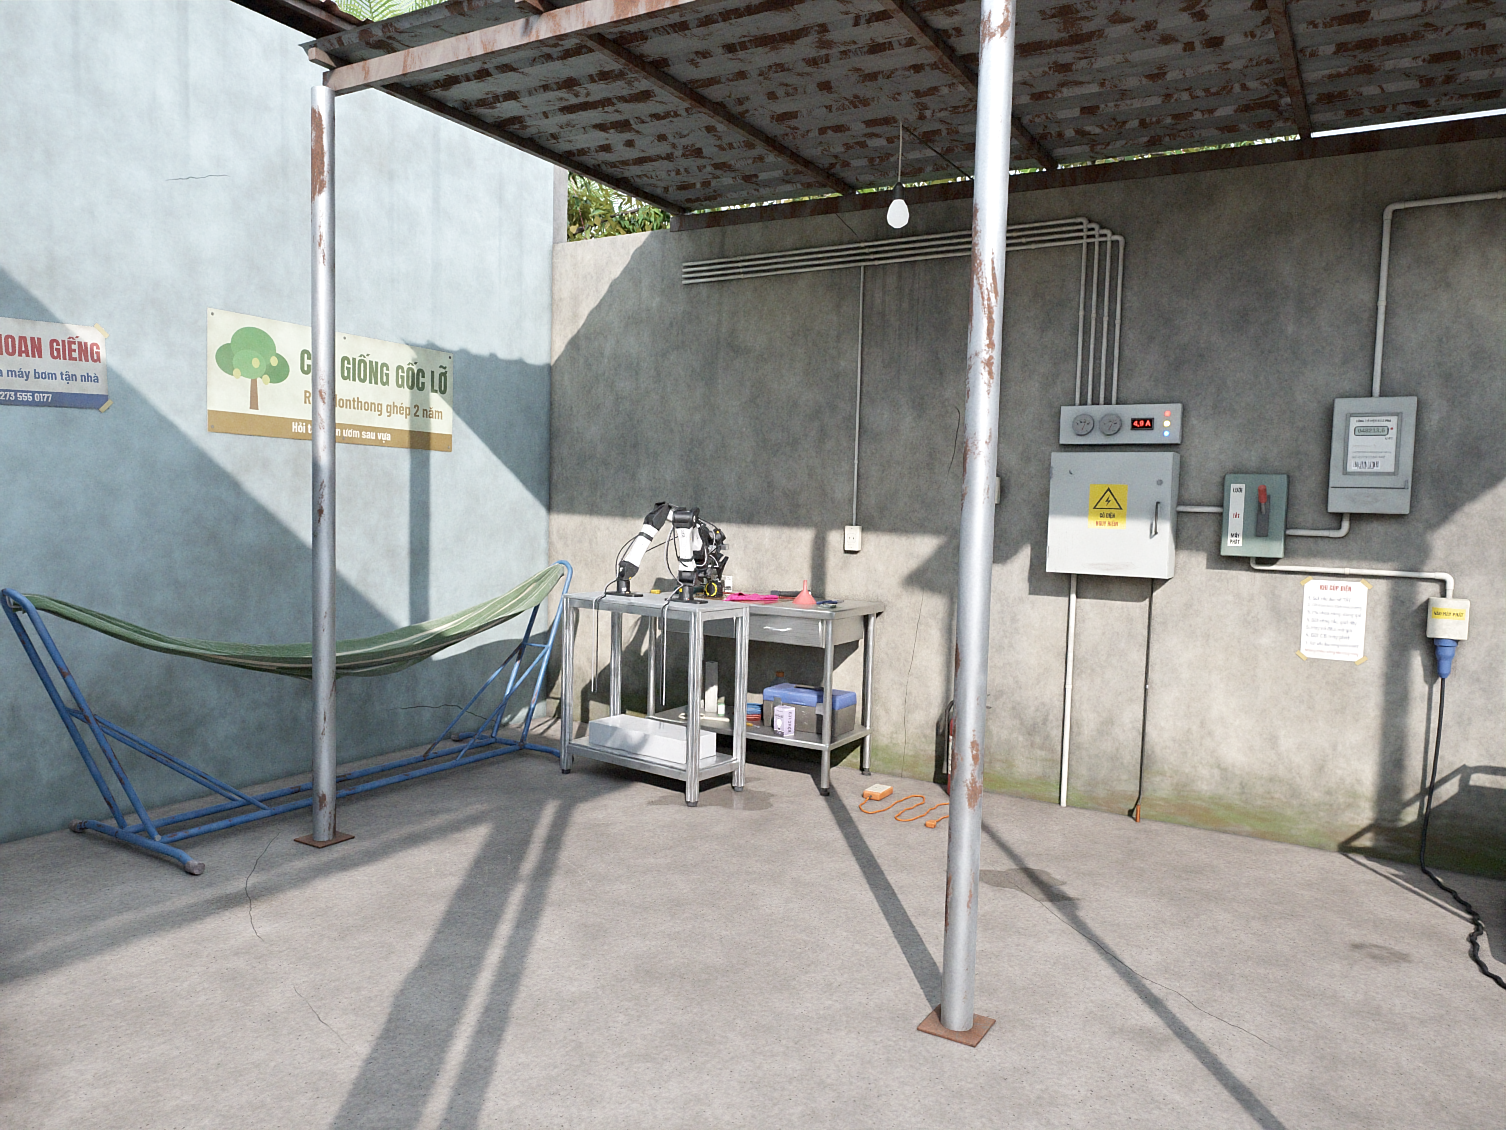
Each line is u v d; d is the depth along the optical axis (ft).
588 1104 7.281
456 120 13.620
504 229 18.381
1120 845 13.223
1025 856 12.709
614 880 11.549
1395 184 12.556
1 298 11.867
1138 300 14.130
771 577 17.306
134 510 13.258
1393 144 12.535
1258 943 10.317
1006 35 7.862
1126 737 14.469
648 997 8.865
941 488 15.702
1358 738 13.018
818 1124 7.119
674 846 12.731
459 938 9.938
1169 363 13.963
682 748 14.709
